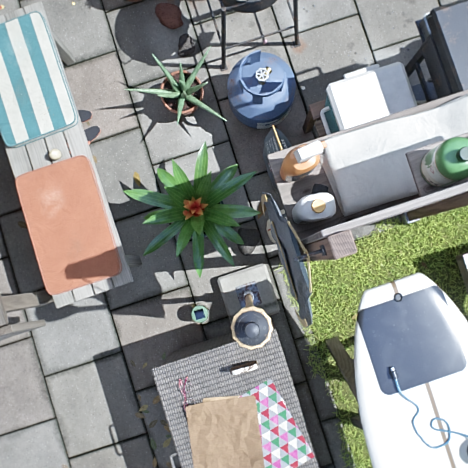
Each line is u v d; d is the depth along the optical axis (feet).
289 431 7.579
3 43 8.130
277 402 7.602
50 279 7.909
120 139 9.650
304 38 9.717
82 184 7.982
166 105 9.132
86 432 9.348
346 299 9.430
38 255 7.937
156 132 9.650
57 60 8.114
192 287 9.476
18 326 7.375
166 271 9.498
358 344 6.726
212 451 7.571
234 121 9.641
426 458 6.623
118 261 7.912
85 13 9.802
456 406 6.647
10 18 8.307
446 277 9.391
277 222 5.672
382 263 9.459
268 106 8.606
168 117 9.664
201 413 7.588
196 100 9.033
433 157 4.589
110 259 7.911
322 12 9.743
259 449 7.561
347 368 8.146
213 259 9.501
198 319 9.049
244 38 9.732
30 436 9.356
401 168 5.692
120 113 9.682
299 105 9.642
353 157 5.824
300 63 9.691
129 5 9.854
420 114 5.910
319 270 9.467
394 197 5.695
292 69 9.744
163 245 9.527
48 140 8.182
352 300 9.428
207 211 8.561
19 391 9.407
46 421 9.381
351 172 5.721
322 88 9.657
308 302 5.253
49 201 7.978
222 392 7.628
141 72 9.721
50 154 7.959
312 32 9.722
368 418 6.669
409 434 6.634
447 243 9.465
